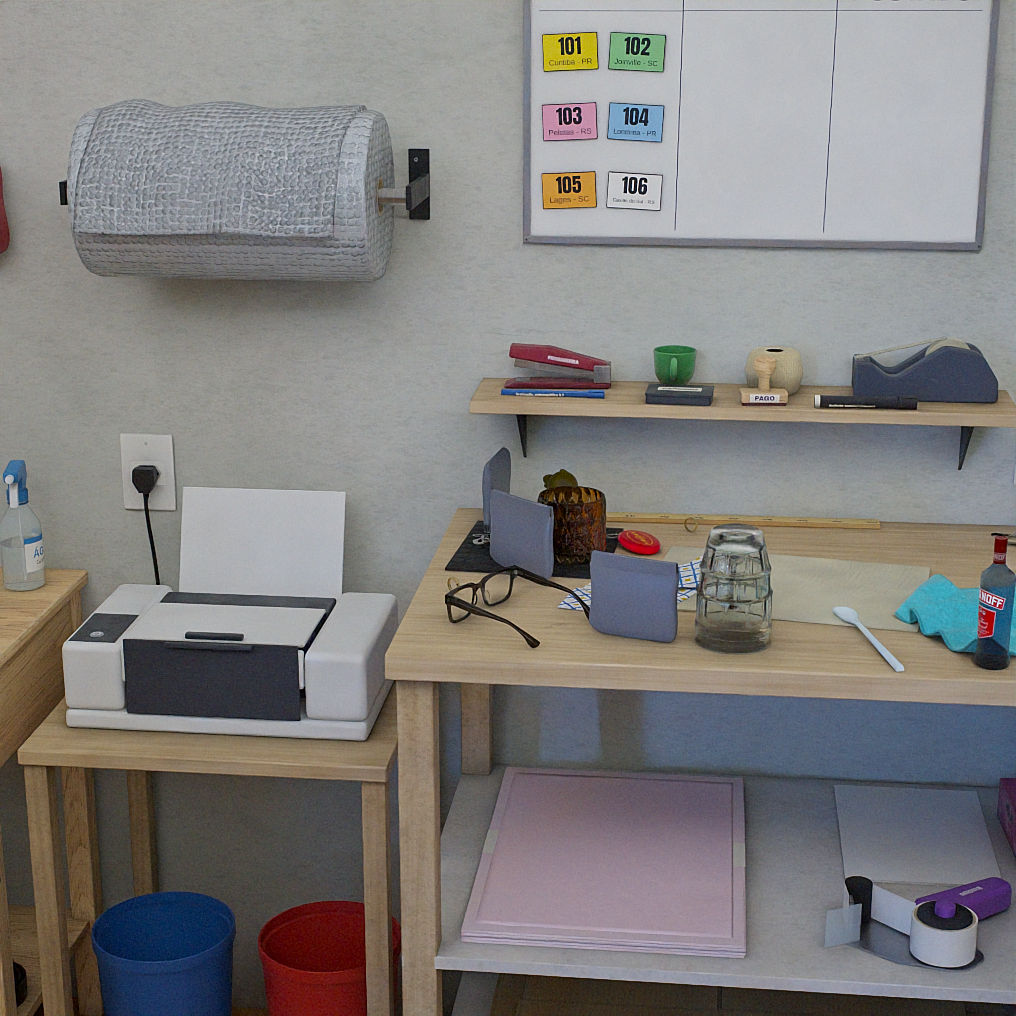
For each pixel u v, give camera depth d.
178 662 2.496
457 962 2.335
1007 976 2.289
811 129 2.566
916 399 2.525
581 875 2.506
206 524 2.761
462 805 2.749
